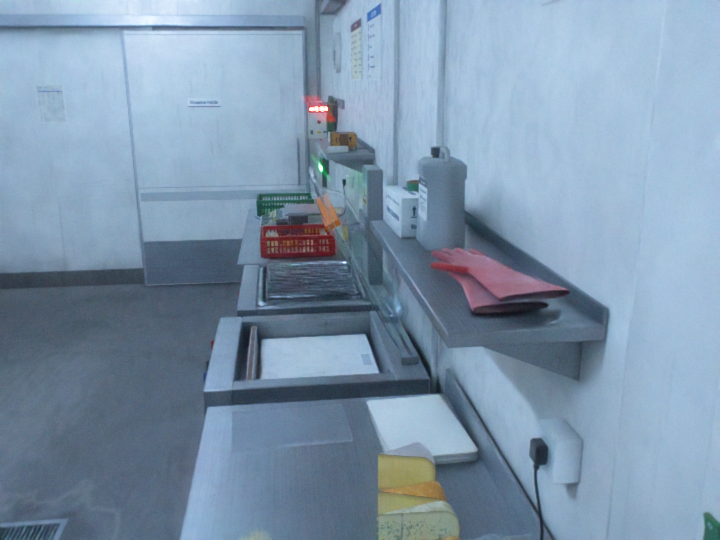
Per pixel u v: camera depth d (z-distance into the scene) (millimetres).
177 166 5910
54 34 5607
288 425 1866
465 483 1593
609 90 1035
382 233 1715
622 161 1004
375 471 1644
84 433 3596
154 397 4001
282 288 2993
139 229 6107
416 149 2497
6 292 6022
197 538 1407
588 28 1096
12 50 5602
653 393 943
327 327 2670
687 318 857
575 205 1170
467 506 1507
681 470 883
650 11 915
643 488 980
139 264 6205
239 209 6075
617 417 1049
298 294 2920
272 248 3669
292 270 3422
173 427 3653
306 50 5863
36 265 6097
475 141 1748
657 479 942
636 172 966
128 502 3004
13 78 5660
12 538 2784
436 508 1352
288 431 1835
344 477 1620
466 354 1914
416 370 2166
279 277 3160
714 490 677
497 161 1578
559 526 1294
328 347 2543
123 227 6098
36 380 4239
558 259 1251
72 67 5691
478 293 1170
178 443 3491
